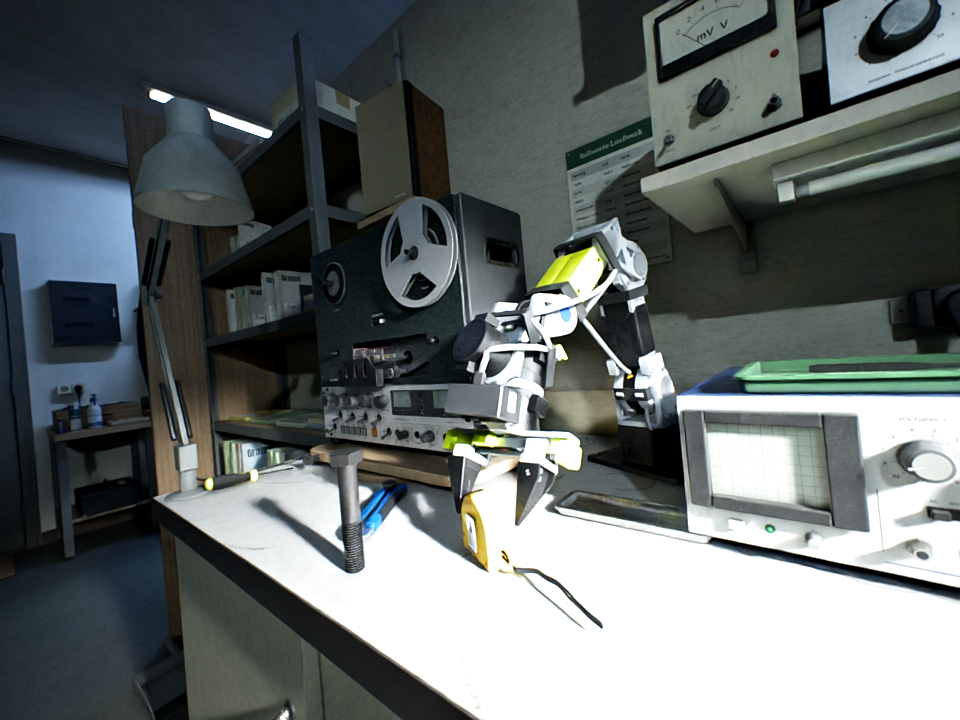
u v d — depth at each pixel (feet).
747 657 0.850
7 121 8.204
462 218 2.007
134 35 6.423
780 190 1.541
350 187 4.899
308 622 1.185
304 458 2.639
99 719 4.037
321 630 1.136
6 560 7.979
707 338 2.518
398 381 2.381
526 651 0.918
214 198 2.230
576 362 3.100
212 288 5.717
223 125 8.891
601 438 2.843
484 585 1.189
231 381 5.815
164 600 6.067
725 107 1.543
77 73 7.102
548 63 3.115
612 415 2.871
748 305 2.373
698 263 2.528
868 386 1.056
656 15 1.677
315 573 1.348
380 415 2.503
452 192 3.830
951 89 1.157
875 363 1.374
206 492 2.390
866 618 0.932
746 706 0.741
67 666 4.848
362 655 1.005
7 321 8.707
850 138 1.376
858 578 1.076
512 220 2.349
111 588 6.581
